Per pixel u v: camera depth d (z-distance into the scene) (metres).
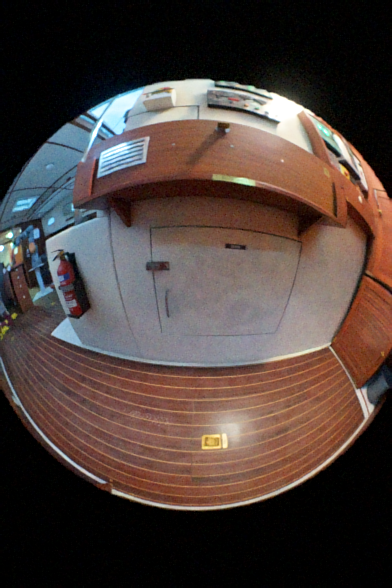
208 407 0.443
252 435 0.293
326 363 0.520
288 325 0.546
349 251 0.339
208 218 0.355
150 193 0.265
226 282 0.451
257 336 0.573
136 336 0.584
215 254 0.407
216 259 0.414
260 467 0.132
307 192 0.183
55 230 1.801
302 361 0.597
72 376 0.438
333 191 0.151
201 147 0.159
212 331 0.555
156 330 0.559
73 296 0.400
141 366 0.623
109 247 0.391
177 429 0.343
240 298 0.479
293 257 0.396
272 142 0.125
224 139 0.143
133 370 0.591
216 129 0.124
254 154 0.158
